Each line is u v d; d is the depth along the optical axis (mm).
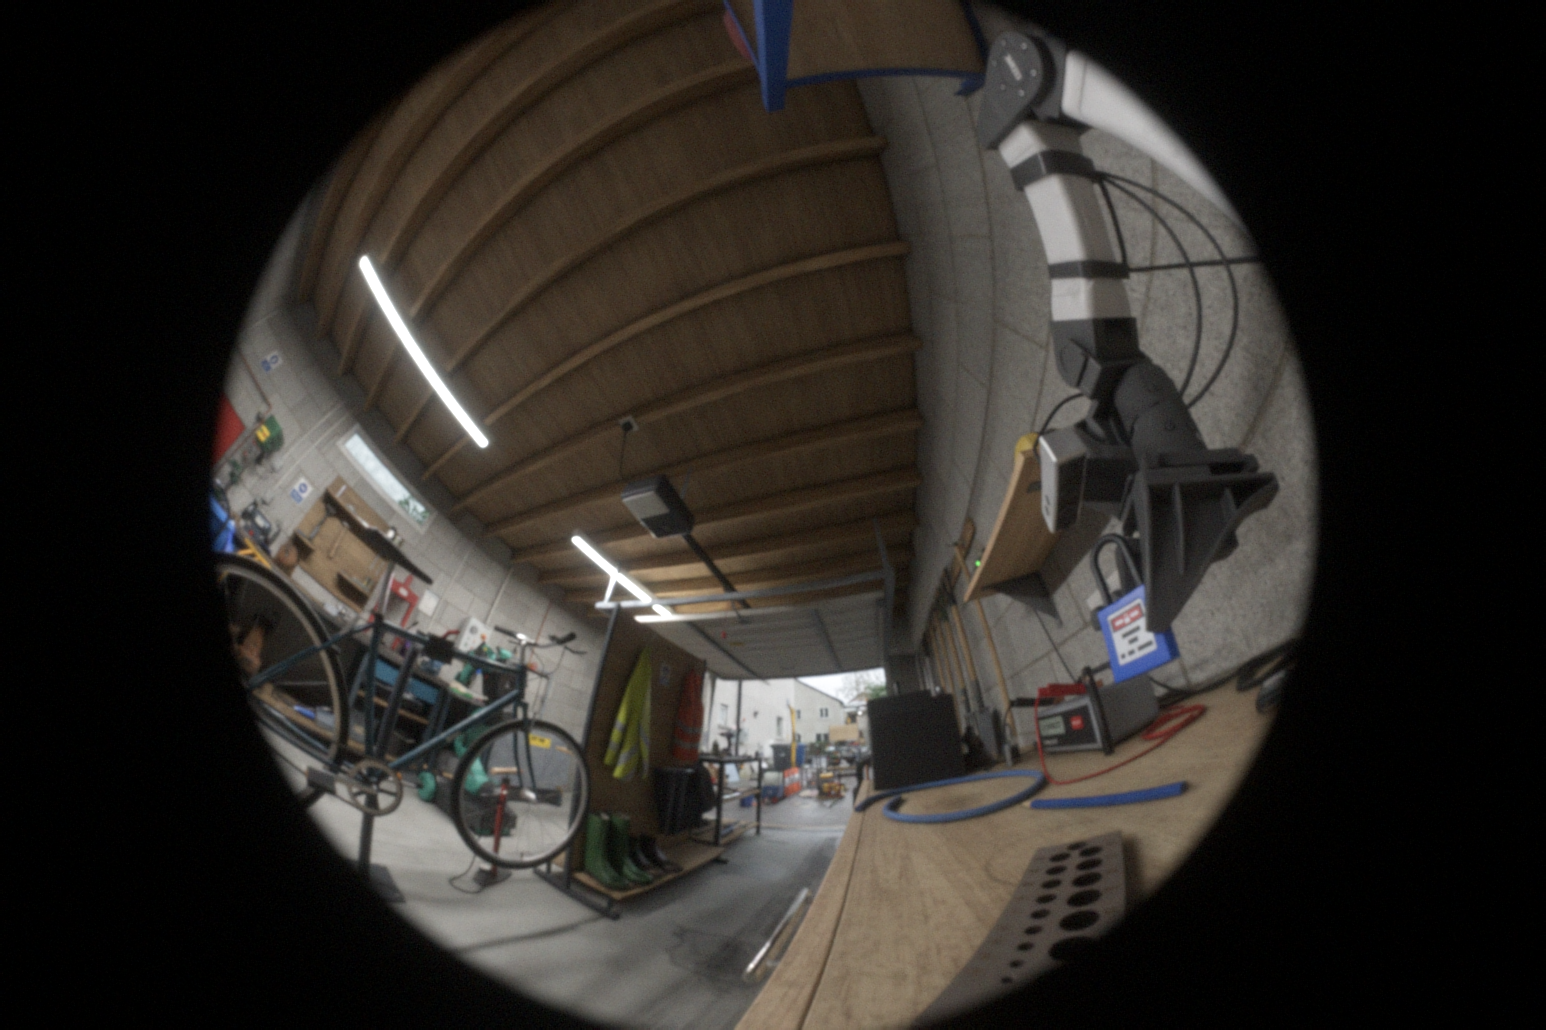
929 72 157
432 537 1868
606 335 1292
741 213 918
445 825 554
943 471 1372
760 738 8204
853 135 641
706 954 349
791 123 623
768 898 818
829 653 2774
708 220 936
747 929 536
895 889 81
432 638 578
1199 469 63
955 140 340
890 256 1014
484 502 2223
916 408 1544
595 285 1103
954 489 1269
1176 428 86
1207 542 57
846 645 2709
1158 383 102
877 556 2475
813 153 647
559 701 2740
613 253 1005
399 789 243
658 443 1788
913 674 2806
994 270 515
